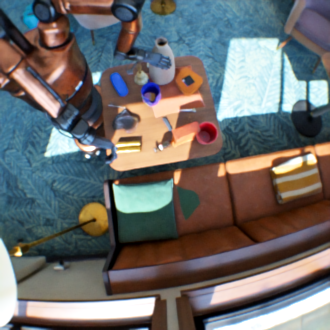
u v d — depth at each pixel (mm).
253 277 817
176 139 909
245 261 939
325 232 954
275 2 2116
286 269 820
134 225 1200
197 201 1342
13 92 733
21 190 1783
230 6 2082
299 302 797
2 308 382
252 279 816
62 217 1754
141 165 1076
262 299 792
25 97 758
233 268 935
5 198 1770
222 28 2028
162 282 926
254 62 1970
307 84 1946
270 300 764
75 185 1794
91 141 607
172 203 1265
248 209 1331
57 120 519
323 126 1881
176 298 795
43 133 1860
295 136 1863
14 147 1841
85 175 1807
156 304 767
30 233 1728
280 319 786
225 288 812
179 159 1080
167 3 2042
